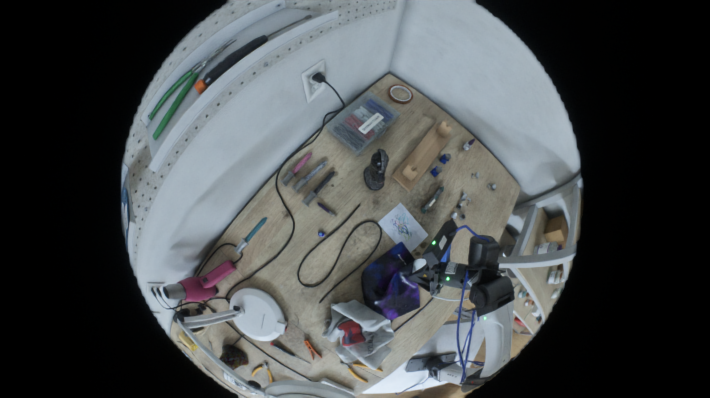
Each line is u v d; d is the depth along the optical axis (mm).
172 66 119
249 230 583
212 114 266
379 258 575
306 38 298
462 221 612
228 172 441
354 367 490
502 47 308
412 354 504
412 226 603
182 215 365
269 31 174
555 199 470
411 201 621
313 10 241
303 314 532
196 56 150
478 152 674
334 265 567
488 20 244
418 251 587
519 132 509
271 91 377
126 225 103
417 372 519
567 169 361
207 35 134
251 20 174
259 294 517
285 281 553
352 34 409
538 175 542
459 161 660
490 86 477
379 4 323
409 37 538
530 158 535
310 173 613
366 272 553
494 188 635
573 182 327
